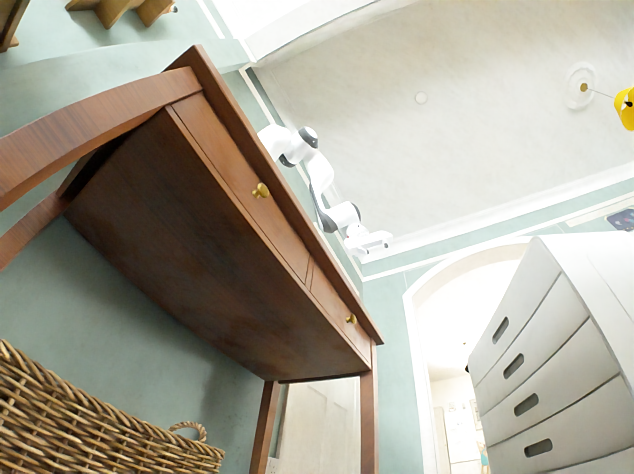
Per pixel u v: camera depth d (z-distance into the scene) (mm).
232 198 445
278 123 2156
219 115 470
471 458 4226
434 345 5035
